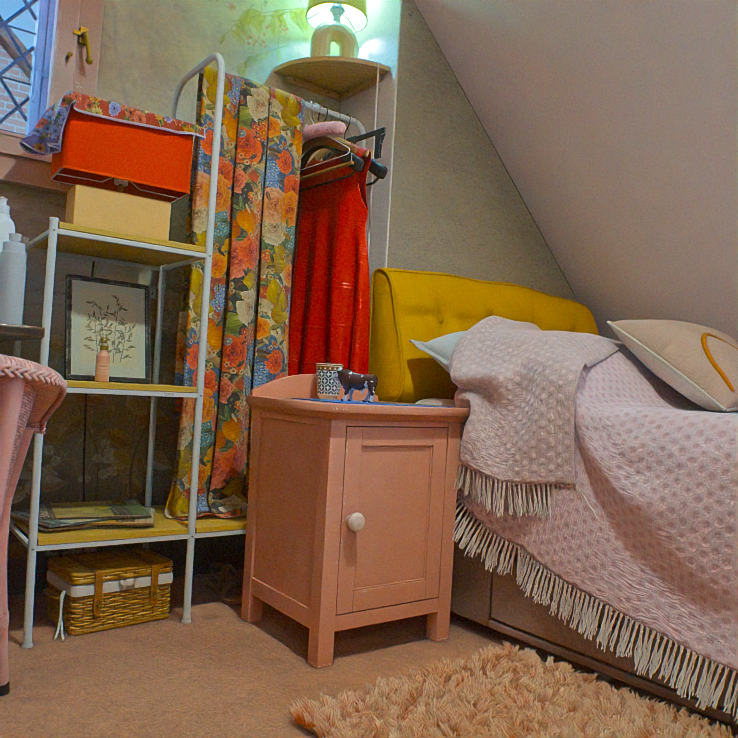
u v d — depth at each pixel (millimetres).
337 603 1658
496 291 2566
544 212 2825
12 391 959
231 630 1846
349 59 2393
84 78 2064
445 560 1862
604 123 2368
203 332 1899
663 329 1932
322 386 1993
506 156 2735
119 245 1860
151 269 2165
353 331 2199
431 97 2524
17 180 1958
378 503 1736
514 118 2581
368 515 1718
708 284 2584
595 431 1591
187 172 1908
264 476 1903
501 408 1836
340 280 2245
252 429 1959
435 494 1839
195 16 2322
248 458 2189
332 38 2461
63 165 1724
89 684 1464
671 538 1408
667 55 2071
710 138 2176
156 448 2266
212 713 1374
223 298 2122
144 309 1981
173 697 1432
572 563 1608
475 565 1925
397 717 1354
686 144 2241
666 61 2086
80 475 2120
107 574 1784
